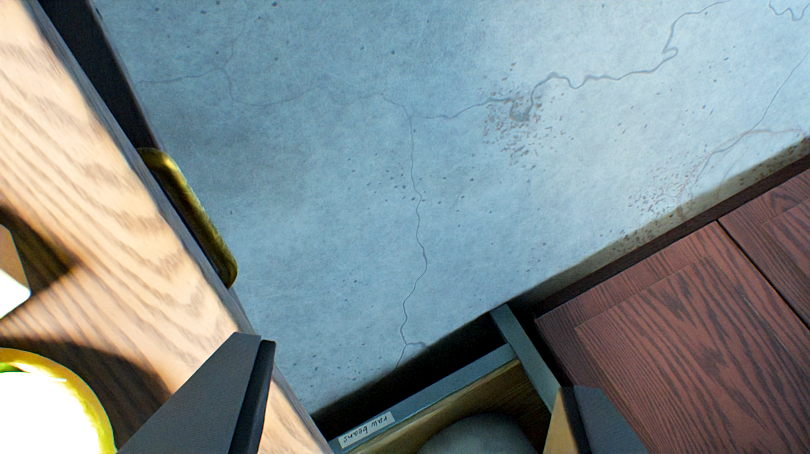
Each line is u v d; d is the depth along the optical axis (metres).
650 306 2.136
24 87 0.362
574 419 0.152
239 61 1.579
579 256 2.223
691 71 1.992
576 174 2.050
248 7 1.526
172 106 1.582
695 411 2.010
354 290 2.010
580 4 1.774
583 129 1.976
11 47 0.351
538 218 2.090
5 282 0.371
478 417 2.201
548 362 2.259
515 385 2.197
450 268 2.081
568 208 2.107
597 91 1.925
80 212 0.405
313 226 1.859
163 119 1.591
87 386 0.428
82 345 0.450
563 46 1.820
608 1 1.795
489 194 1.988
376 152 1.806
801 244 2.136
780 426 1.963
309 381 2.132
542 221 2.101
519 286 2.207
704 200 2.272
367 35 1.641
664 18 1.874
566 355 2.125
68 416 0.407
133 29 1.476
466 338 2.250
